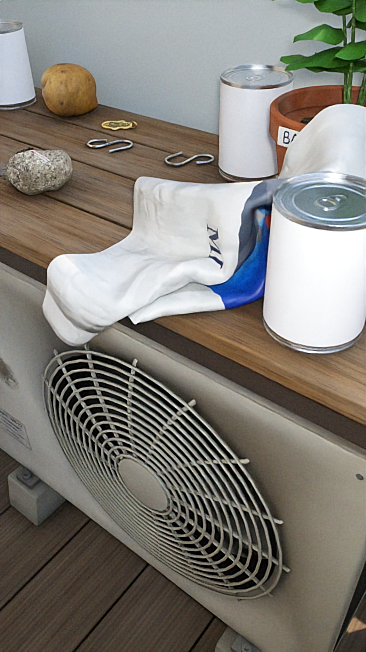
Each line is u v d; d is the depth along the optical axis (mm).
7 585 1042
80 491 995
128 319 522
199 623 983
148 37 819
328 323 401
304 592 679
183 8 760
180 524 772
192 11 754
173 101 850
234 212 424
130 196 636
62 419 858
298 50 691
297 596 695
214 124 825
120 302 454
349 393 391
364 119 446
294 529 622
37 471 1090
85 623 987
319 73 689
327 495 552
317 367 412
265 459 587
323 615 679
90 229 579
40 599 1021
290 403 439
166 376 625
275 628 782
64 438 897
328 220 364
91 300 461
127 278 473
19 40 834
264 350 428
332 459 520
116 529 979
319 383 400
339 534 573
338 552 591
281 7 677
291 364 415
